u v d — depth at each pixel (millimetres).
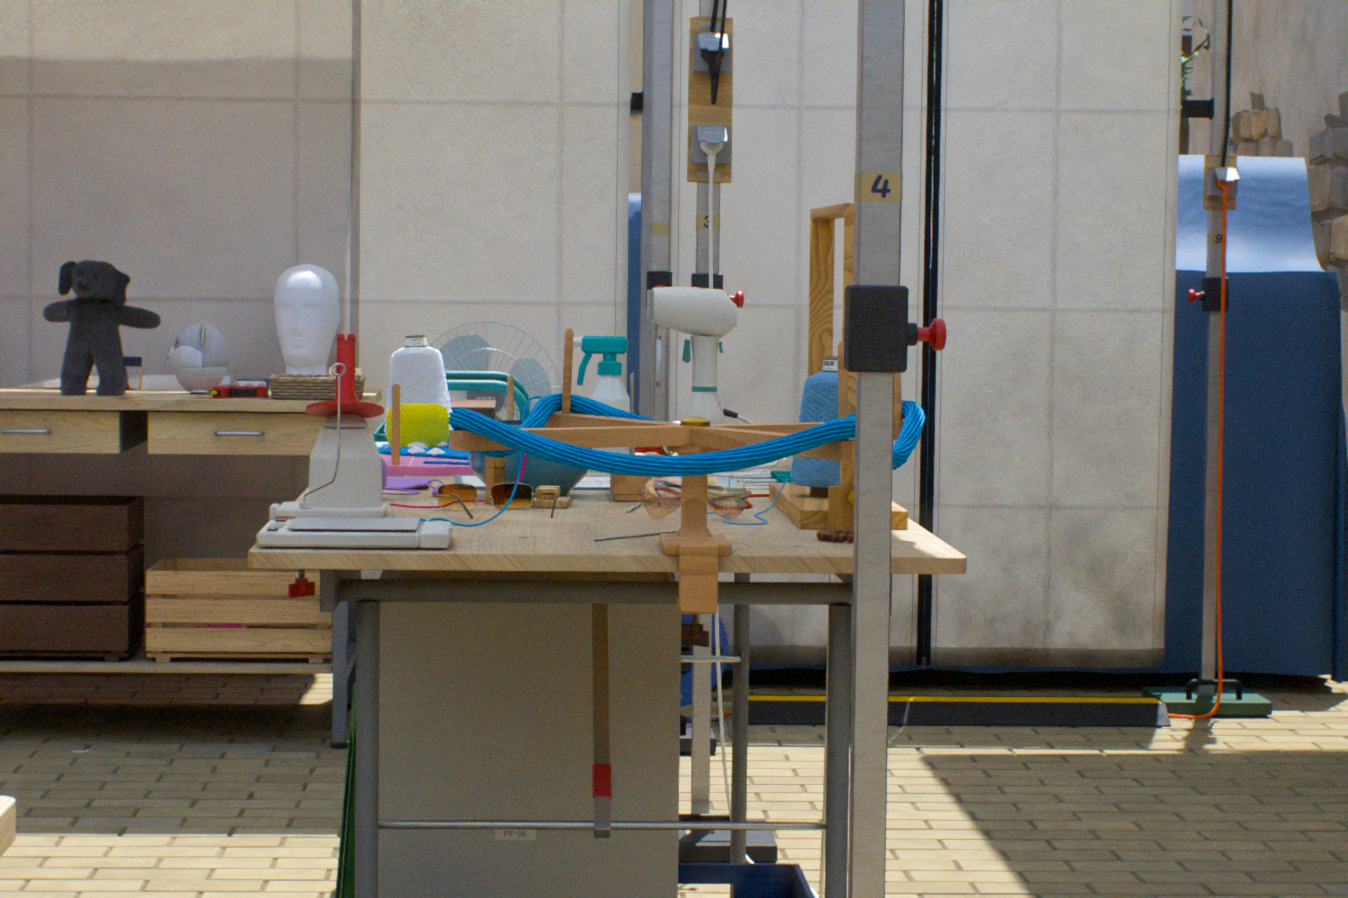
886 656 2928
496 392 6983
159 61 7360
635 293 7731
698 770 5603
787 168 7439
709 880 4630
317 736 6935
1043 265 7461
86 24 7347
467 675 3830
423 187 7414
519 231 7433
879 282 2902
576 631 3833
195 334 6899
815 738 6999
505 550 3297
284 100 7384
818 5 7416
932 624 7514
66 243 7378
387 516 3712
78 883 5282
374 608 3398
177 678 7854
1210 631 7501
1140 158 7445
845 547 3383
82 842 5650
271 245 7404
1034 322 7470
